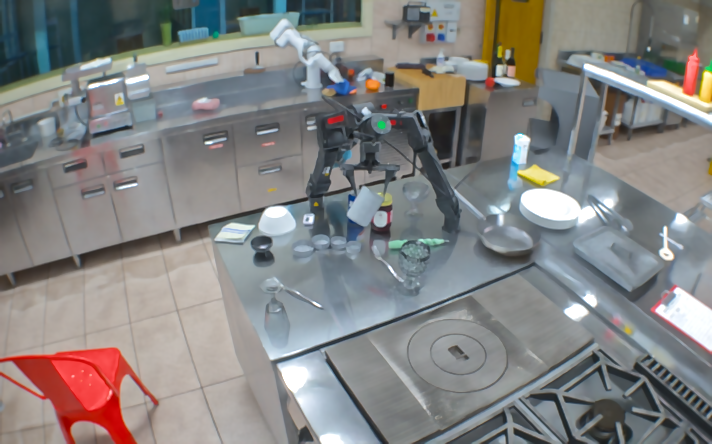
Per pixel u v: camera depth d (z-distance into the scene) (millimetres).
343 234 1718
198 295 2705
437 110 3681
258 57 3351
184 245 3150
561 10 4736
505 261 1594
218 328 2477
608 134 5278
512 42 4727
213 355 2301
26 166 2268
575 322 1310
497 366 1173
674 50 6405
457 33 4234
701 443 892
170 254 3050
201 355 2292
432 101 3595
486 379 1135
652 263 1507
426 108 3598
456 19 4032
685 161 4927
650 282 1480
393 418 1032
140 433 1813
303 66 3506
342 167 1337
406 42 4024
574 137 2176
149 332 2397
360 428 1024
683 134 5898
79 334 2305
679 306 1351
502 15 4492
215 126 2867
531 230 1721
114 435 1487
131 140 2595
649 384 1053
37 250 2542
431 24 3824
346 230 1742
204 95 3219
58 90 2734
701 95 1562
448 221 1725
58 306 2483
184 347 2329
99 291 2654
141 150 2690
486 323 1317
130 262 2943
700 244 1697
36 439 1627
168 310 2569
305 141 3248
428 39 4008
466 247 1665
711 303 1357
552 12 4669
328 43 3681
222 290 1854
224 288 1763
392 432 997
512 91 3591
